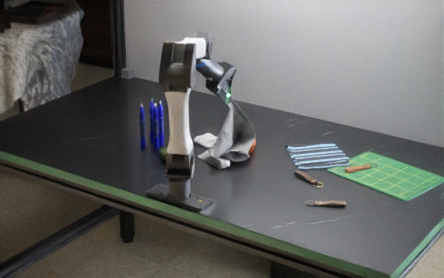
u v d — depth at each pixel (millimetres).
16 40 3813
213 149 2687
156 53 3415
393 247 2220
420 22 2743
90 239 3829
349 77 2954
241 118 2752
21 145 2847
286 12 3013
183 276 3541
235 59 3204
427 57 2768
